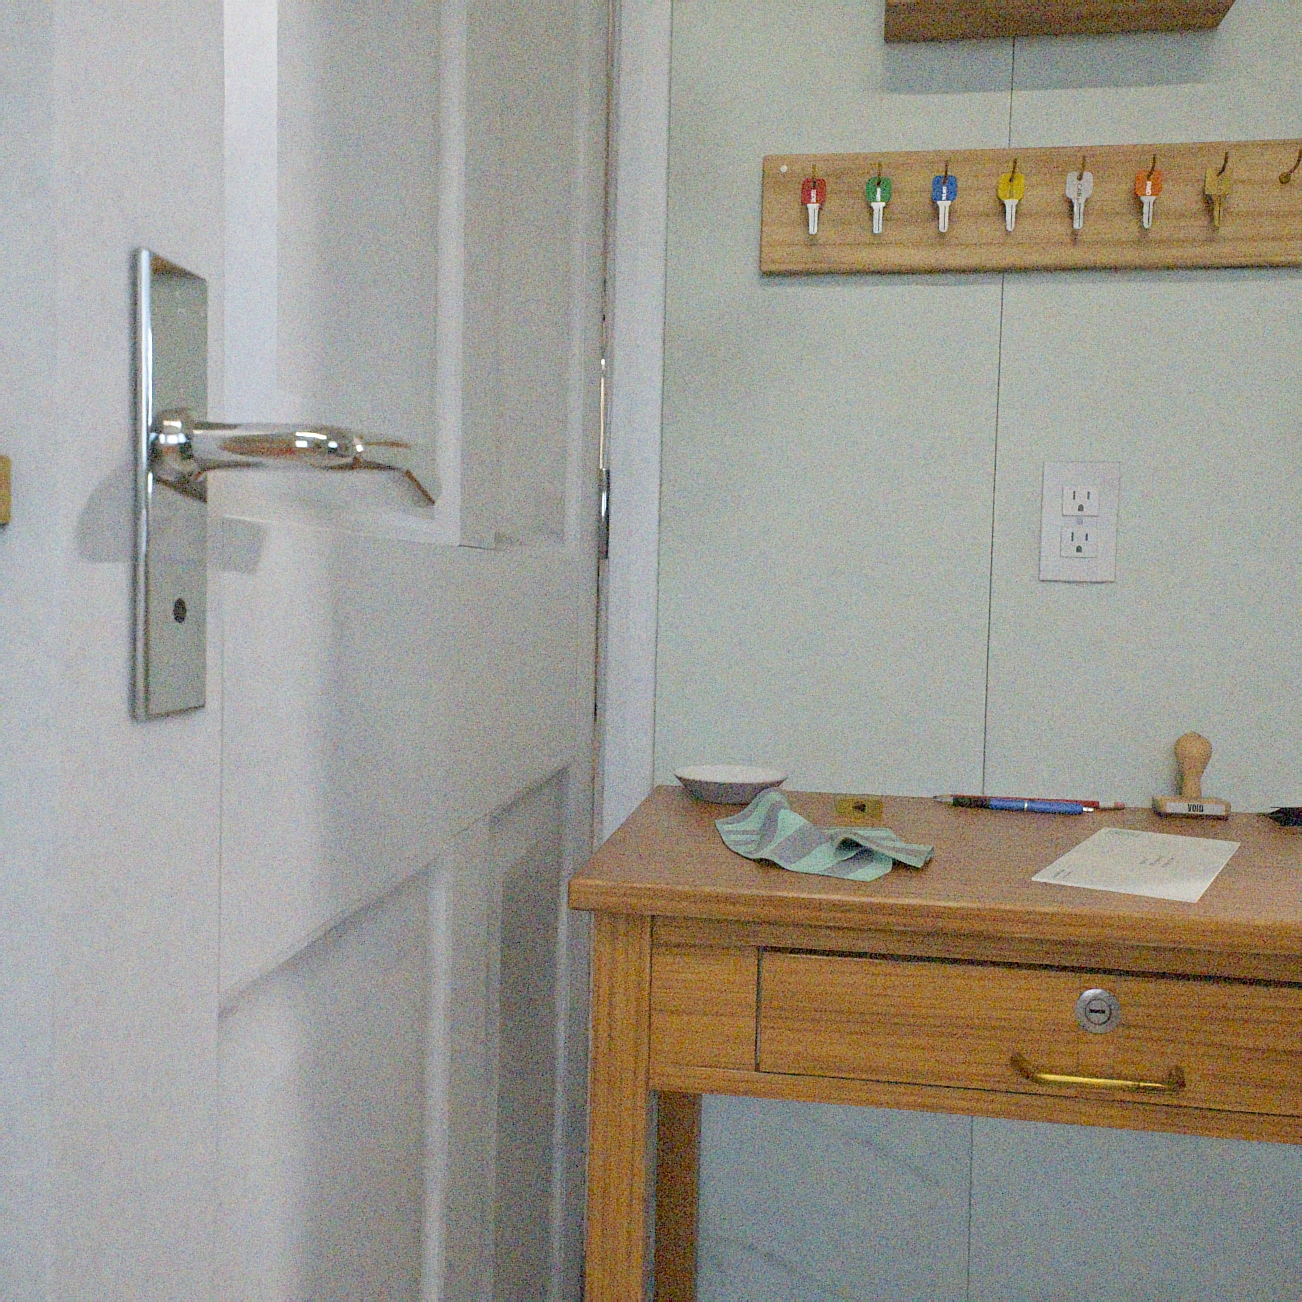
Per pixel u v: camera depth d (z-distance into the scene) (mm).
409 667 701
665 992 892
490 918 932
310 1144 592
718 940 886
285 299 535
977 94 1234
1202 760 1174
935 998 863
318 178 567
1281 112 1199
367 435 442
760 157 1264
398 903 730
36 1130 382
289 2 533
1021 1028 856
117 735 409
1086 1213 1266
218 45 464
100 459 394
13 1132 383
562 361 1111
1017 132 1231
